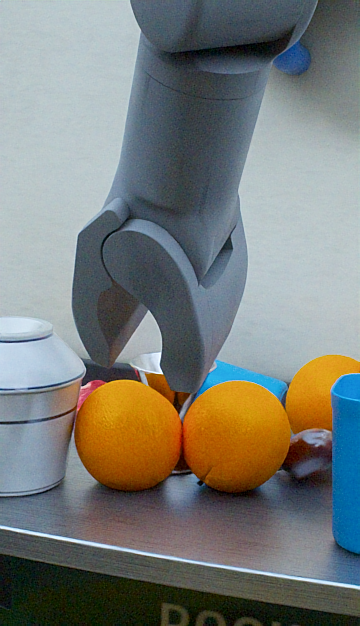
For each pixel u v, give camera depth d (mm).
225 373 735
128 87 827
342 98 776
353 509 530
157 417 607
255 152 805
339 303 808
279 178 804
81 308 513
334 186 791
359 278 799
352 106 775
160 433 605
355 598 503
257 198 812
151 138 435
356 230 793
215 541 554
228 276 519
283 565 525
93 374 874
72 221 865
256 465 603
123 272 483
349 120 778
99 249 479
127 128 451
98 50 829
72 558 549
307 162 794
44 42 842
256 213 815
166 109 420
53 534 553
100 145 844
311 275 811
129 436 597
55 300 885
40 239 878
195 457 612
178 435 620
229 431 599
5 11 847
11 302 898
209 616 899
